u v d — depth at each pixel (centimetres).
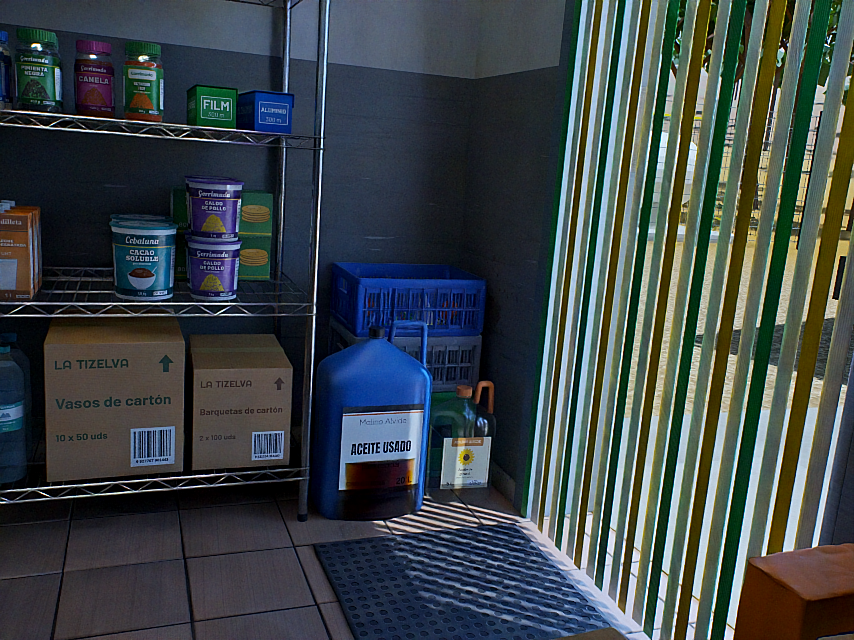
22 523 192.8
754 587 102.9
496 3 232.2
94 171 215.5
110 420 183.5
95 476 185.0
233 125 181.5
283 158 227.6
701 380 146.3
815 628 97.3
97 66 174.6
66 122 210.7
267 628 157.9
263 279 218.1
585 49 183.2
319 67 179.9
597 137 178.5
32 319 218.3
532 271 211.7
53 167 211.9
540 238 207.5
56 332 185.4
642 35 162.0
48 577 170.5
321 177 185.5
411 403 204.1
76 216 216.4
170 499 210.6
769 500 131.1
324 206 239.4
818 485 121.9
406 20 235.8
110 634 153.1
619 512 171.1
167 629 155.5
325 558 184.8
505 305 227.1
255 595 168.9
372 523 205.2
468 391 218.5
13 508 199.8
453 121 247.7
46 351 175.3
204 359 197.1
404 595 171.8
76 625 154.6
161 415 187.5
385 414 202.0
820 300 120.6
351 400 198.2
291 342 245.2
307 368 194.5
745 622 104.3
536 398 204.5
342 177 239.4
